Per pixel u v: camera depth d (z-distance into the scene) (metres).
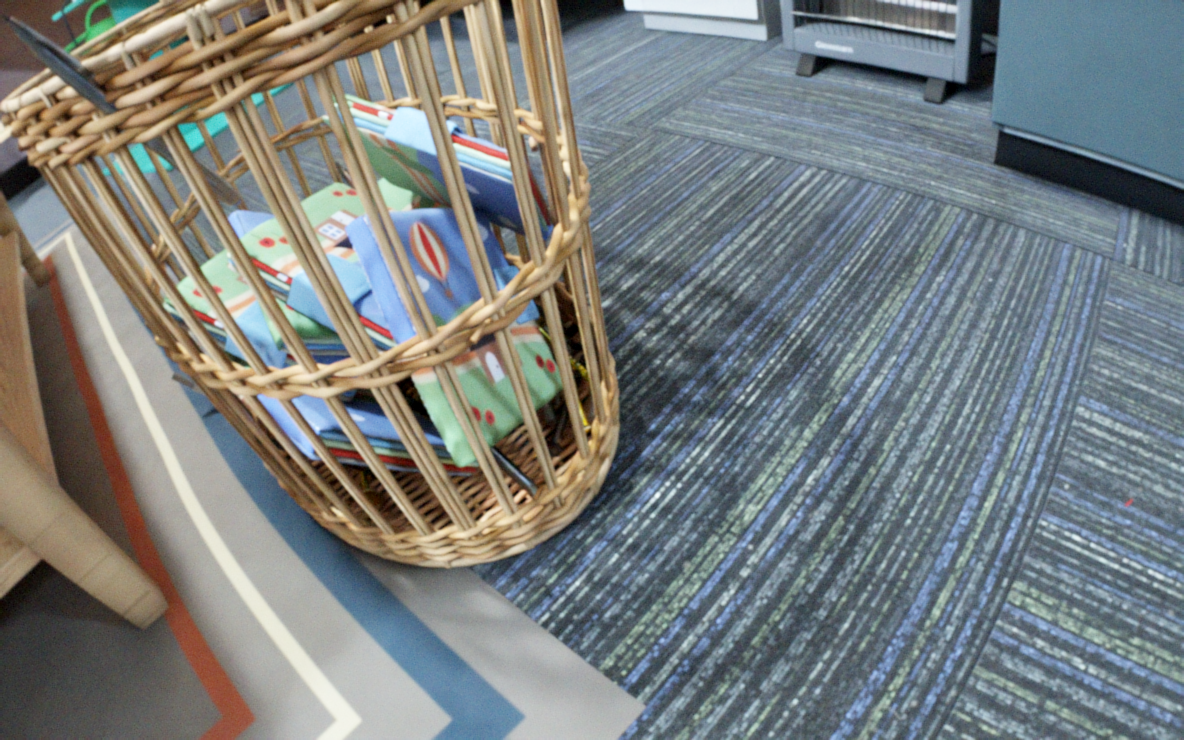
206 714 0.370
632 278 0.646
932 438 0.445
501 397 0.411
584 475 0.443
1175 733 0.245
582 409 0.492
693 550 0.422
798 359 0.528
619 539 0.438
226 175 0.562
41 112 0.204
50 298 0.949
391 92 0.572
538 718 0.351
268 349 0.406
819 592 0.381
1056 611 0.327
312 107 0.585
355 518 0.413
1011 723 0.288
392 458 0.405
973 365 0.485
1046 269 0.547
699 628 0.380
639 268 0.656
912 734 0.301
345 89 1.371
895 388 0.486
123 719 0.367
